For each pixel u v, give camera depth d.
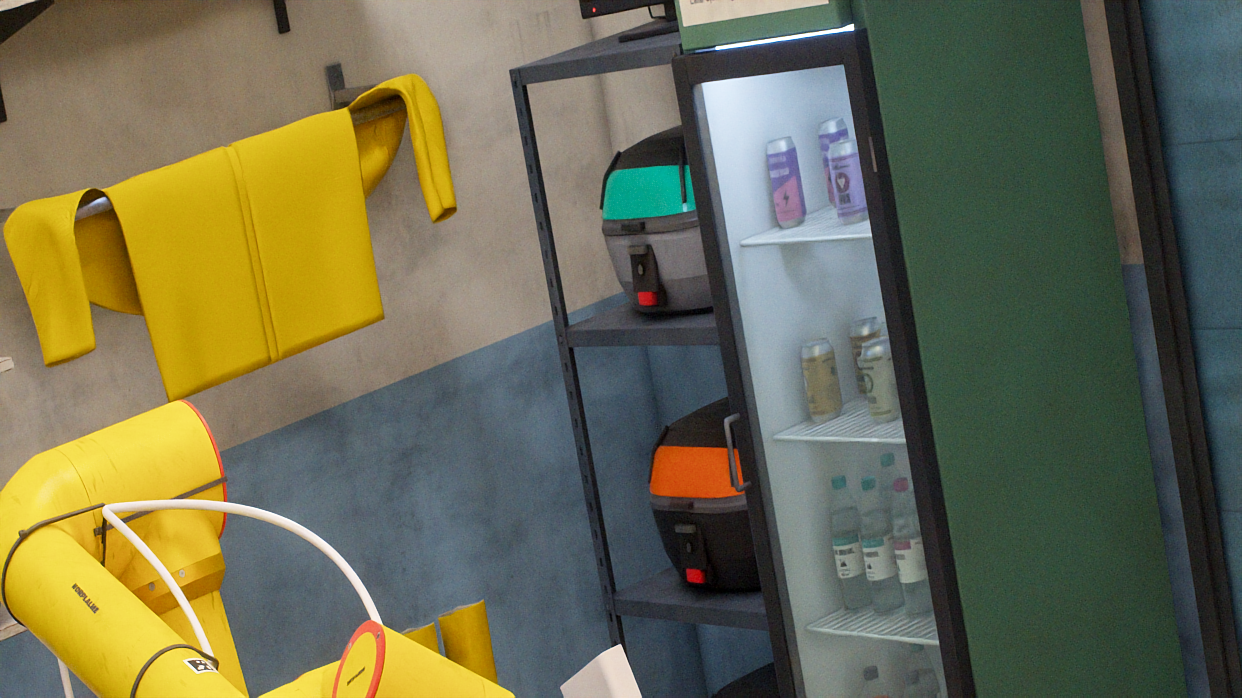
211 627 2.941
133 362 6.612
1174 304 5.848
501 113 7.140
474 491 7.099
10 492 2.878
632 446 7.350
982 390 5.715
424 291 7.023
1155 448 6.050
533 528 7.191
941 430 5.659
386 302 6.966
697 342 6.343
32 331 6.480
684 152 6.419
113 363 6.586
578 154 7.261
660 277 6.483
